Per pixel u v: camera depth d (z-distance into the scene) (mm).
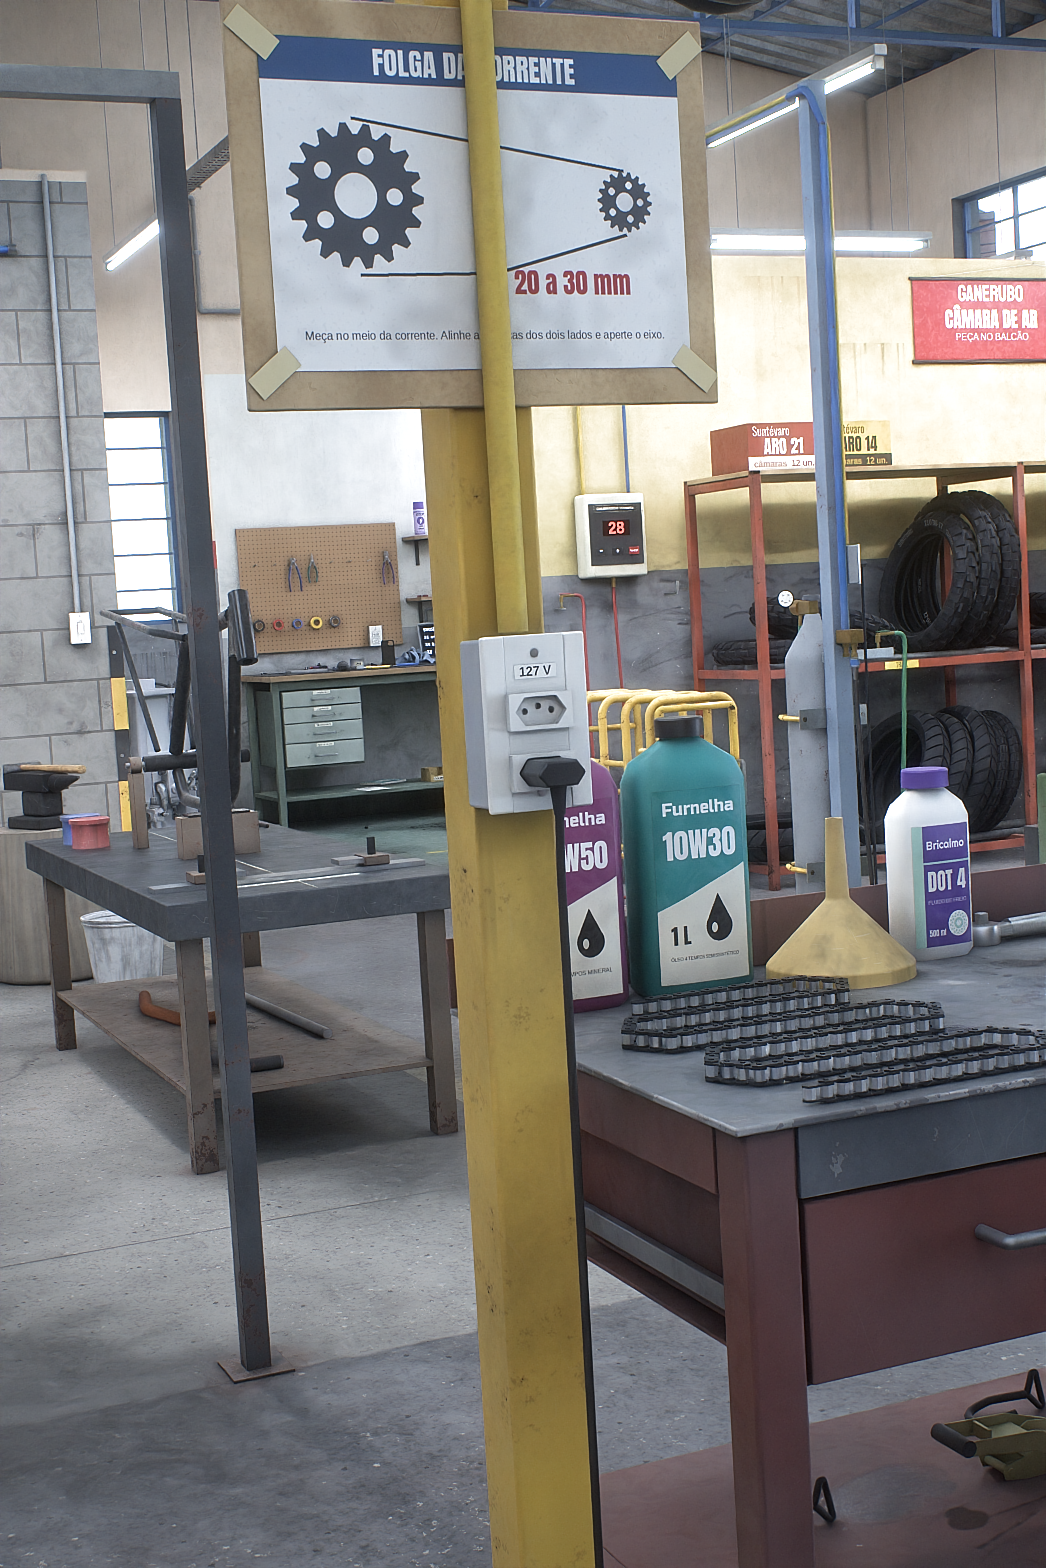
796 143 13318
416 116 1360
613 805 1727
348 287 1348
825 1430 1912
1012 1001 1667
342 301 1347
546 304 1404
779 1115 1349
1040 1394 1929
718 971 1771
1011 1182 1423
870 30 10548
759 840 8341
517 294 1395
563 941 1366
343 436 12230
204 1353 3420
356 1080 5360
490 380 1377
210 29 11788
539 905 1433
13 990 7025
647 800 1745
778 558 8972
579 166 1408
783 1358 1356
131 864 5227
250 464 12018
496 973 1424
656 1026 1621
